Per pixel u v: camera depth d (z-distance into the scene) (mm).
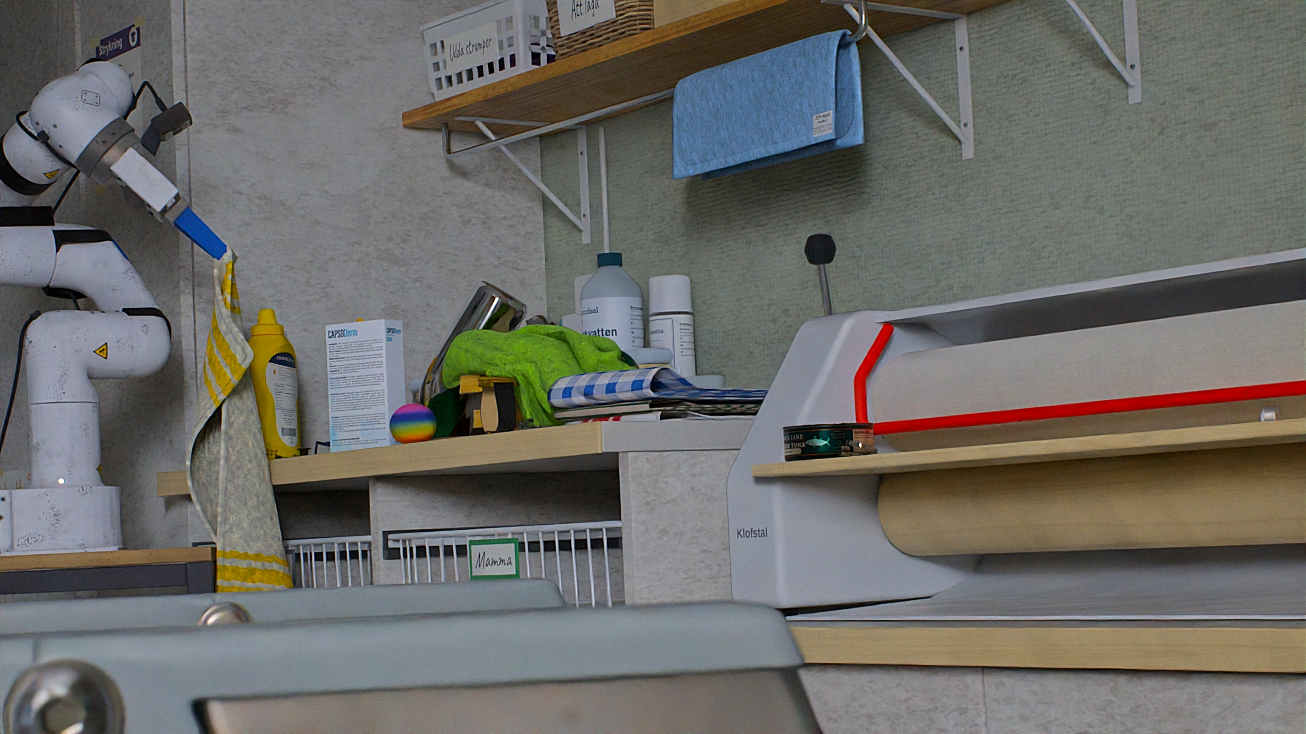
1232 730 1750
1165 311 2186
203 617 707
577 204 3446
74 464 2739
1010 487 2185
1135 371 2063
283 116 3268
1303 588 2019
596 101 3244
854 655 2045
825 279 2434
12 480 3641
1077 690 1873
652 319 3104
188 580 2592
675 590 2354
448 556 2774
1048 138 2701
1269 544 2128
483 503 2808
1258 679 1731
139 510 3278
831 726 2108
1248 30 2473
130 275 2894
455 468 2587
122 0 3325
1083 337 2138
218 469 2786
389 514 2732
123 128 2744
